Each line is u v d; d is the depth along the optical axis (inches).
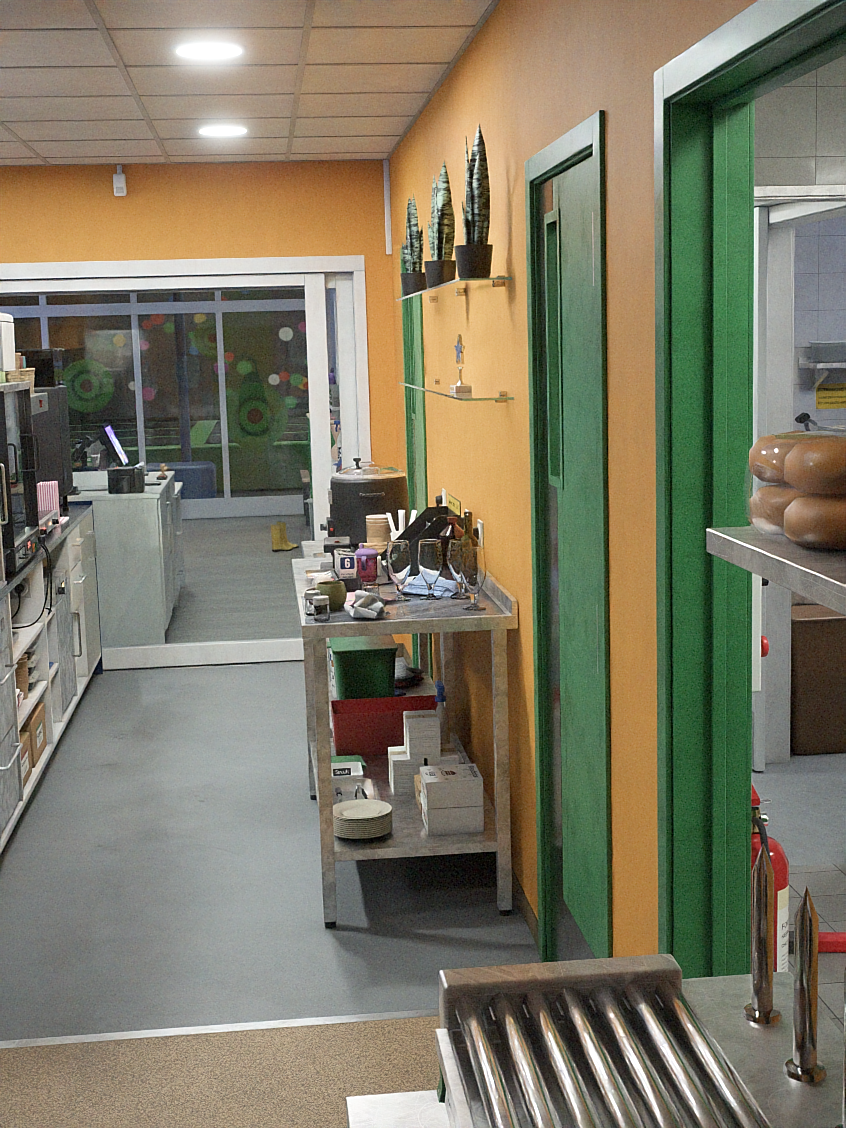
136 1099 135.57
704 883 108.10
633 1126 49.78
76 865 197.61
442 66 204.26
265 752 249.79
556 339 147.72
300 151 290.12
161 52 189.02
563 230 138.58
